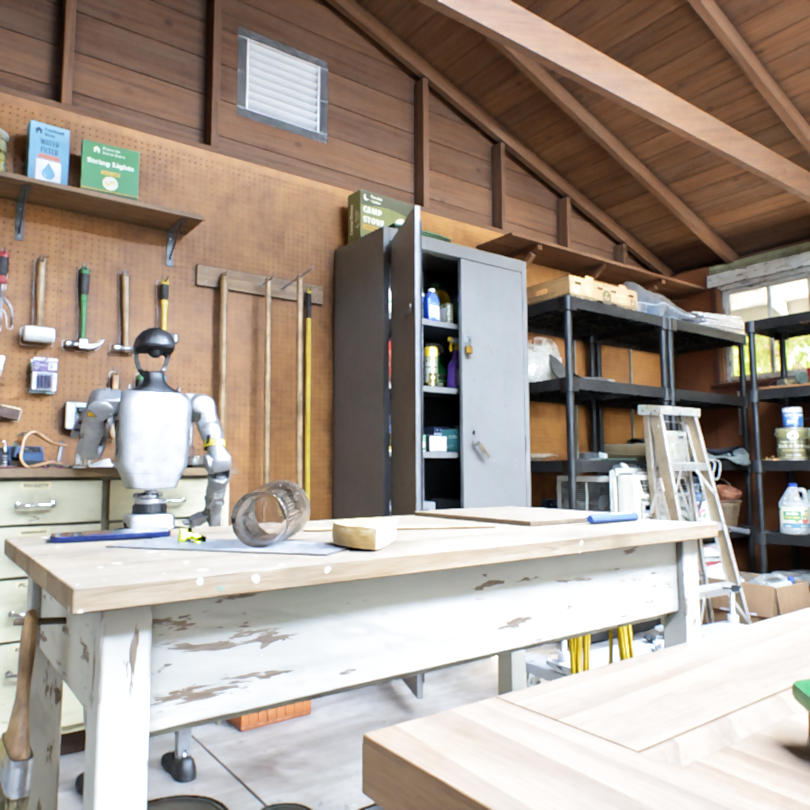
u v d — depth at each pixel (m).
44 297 2.526
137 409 1.929
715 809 0.318
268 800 1.818
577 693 0.482
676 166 4.137
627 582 1.039
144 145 2.847
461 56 3.756
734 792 0.335
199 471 2.323
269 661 0.682
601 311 3.643
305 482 3.096
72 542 0.892
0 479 2.010
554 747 0.389
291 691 0.694
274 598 0.691
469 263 3.306
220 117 3.165
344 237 3.414
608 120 3.925
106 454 2.658
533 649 3.312
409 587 0.793
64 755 2.109
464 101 4.007
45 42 2.735
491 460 3.286
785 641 0.623
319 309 3.292
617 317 3.907
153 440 1.948
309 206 3.306
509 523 1.142
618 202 4.603
